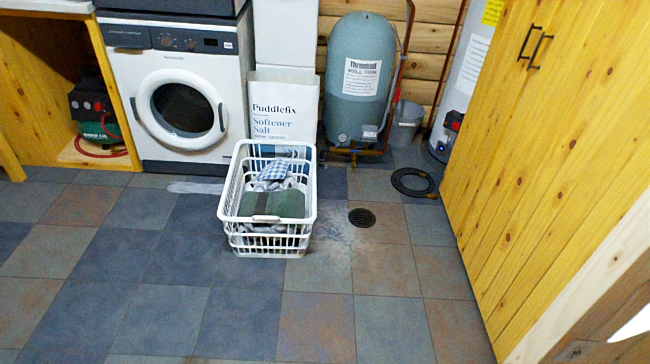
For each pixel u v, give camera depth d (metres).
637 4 0.842
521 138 1.280
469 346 1.484
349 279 1.690
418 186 2.225
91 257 1.690
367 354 1.433
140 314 1.497
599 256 0.857
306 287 1.643
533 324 1.152
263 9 1.777
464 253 1.686
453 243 1.897
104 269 1.646
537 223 1.162
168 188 2.071
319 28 2.284
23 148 2.066
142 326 1.460
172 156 2.060
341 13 2.238
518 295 1.242
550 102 1.133
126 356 1.370
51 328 1.431
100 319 1.471
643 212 0.751
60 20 2.125
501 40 1.461
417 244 1.876
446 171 1.972
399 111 2.577
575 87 1.028
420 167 2.371
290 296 1.604
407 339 1.490
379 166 2.351
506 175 1.364
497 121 1.455
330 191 2.140
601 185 0.915
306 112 1.952
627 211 0.836
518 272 1.251
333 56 2.041
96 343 1.399
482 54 1.914
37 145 2.051
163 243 1.777
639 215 0.759
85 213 1.890
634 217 0.771
